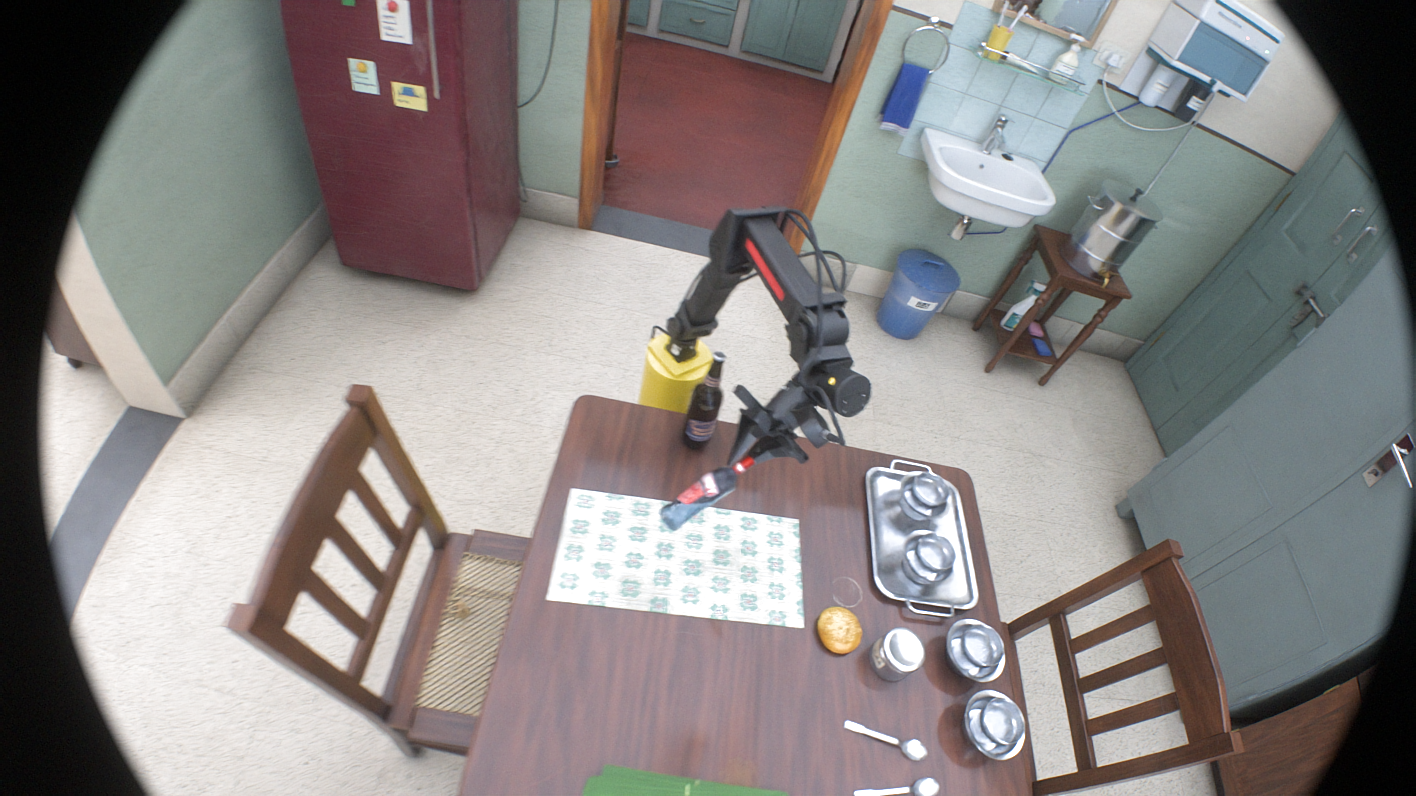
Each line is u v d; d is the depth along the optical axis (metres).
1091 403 2.783
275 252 2.017
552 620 0.894
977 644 0.998
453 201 1.932
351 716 1.363
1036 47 1.970
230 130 1.626
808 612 0.995
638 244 2.742
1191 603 0.981
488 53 1.794
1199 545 1.911
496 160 2.127
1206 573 1.858
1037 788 1.160
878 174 2.418
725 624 0.951
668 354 1.307
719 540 1.038
